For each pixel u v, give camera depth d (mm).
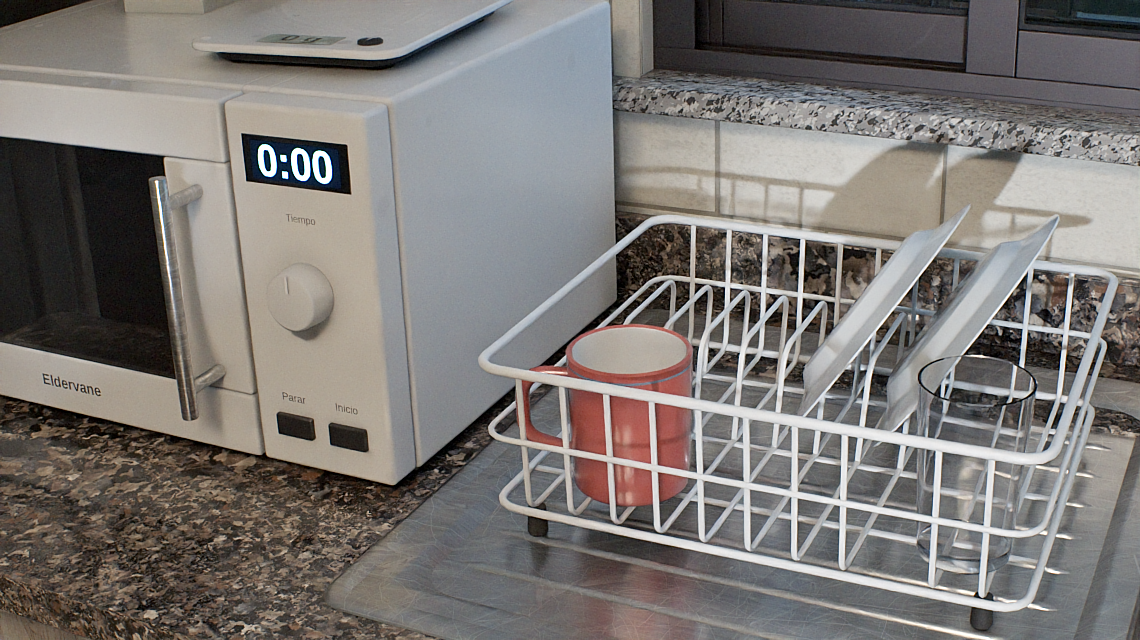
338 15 1134
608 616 928
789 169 1321
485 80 1077
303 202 991
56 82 1059
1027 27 1229
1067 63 1220
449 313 1078
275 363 1052
